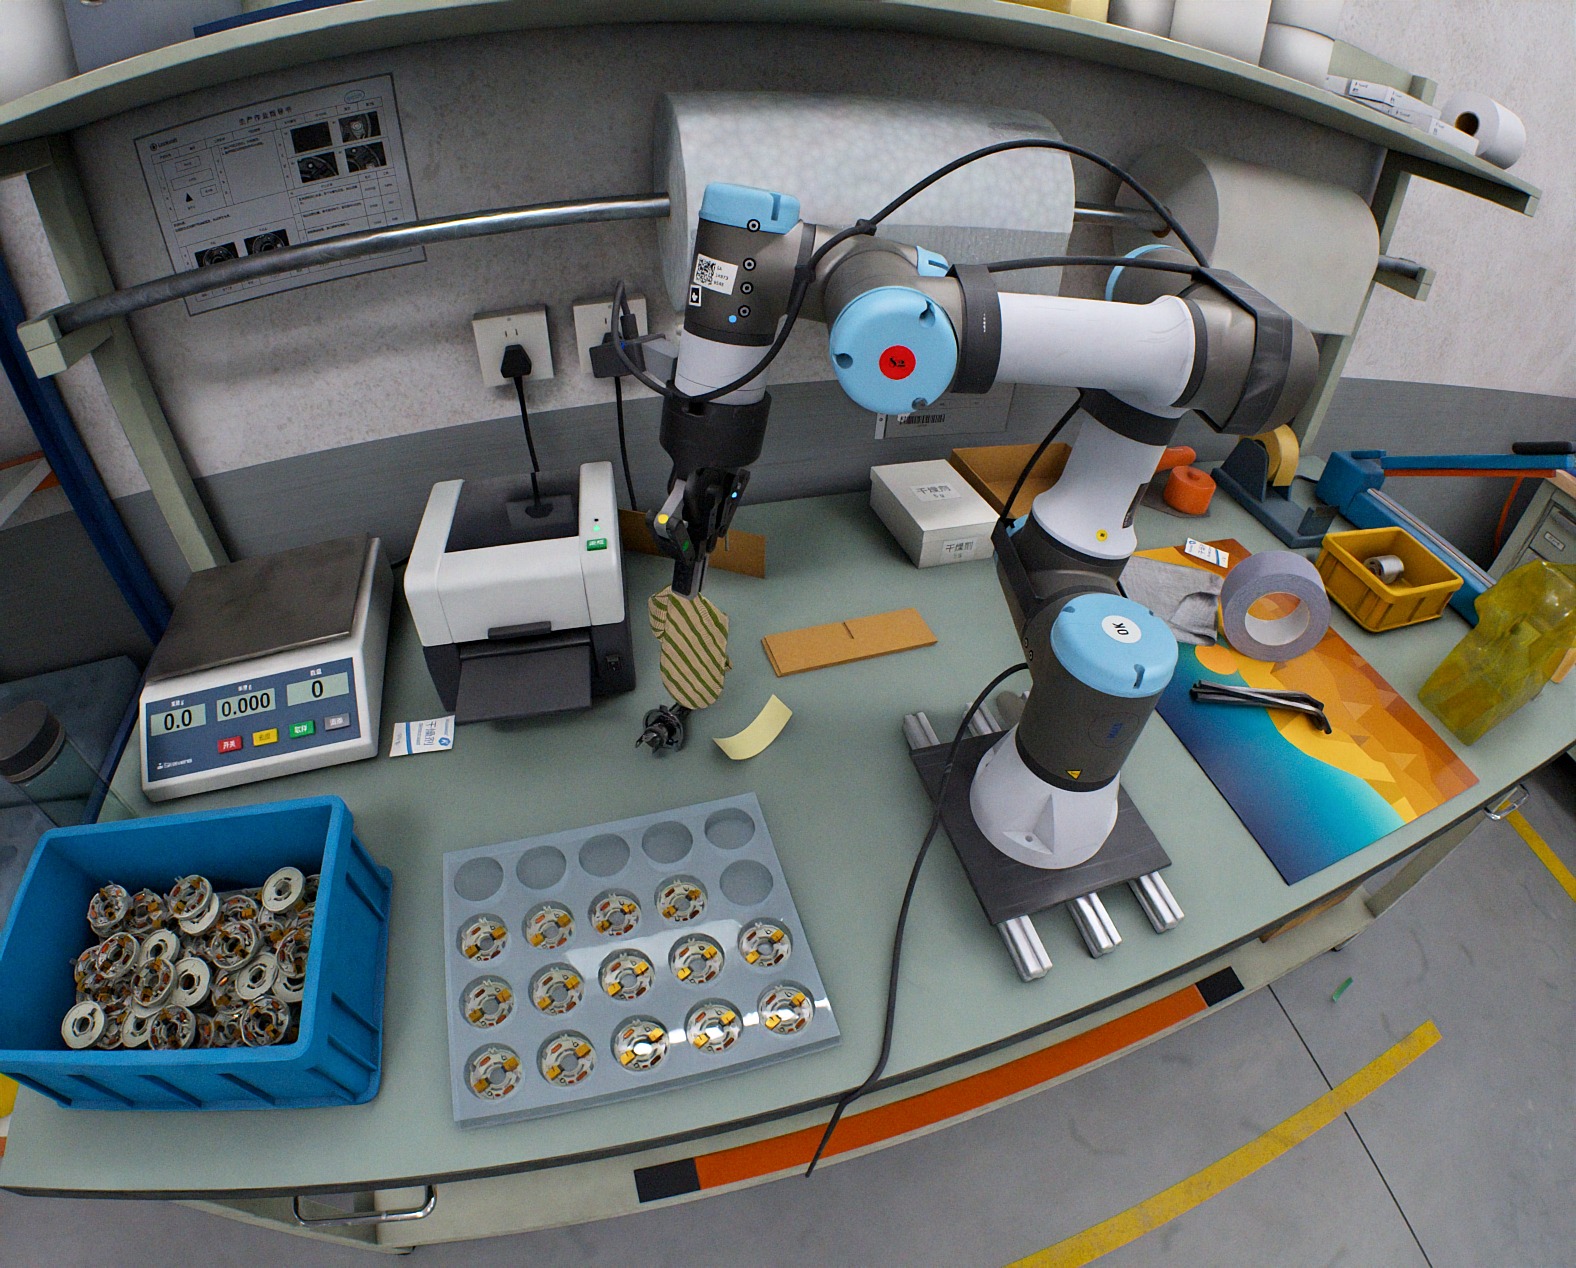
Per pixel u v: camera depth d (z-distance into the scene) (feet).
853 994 1.683
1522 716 2.329
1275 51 1.795
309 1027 1.209
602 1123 1.439
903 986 1.696
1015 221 2.087
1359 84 2.153
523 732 2.294
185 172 1.893
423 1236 2.671
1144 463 1.563
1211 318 1.085
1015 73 2.410
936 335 1.065
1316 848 1.928
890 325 1.059
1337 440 4.342
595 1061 1.524
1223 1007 3.637
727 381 1.505
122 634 2.985
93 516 2.537
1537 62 2.499
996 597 2.838
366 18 1.198
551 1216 2.806
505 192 2.327
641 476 3.300
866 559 3.009
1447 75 2.559
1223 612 2.539
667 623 1.989
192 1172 1.227
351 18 1.187
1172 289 1.253
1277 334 1.041
